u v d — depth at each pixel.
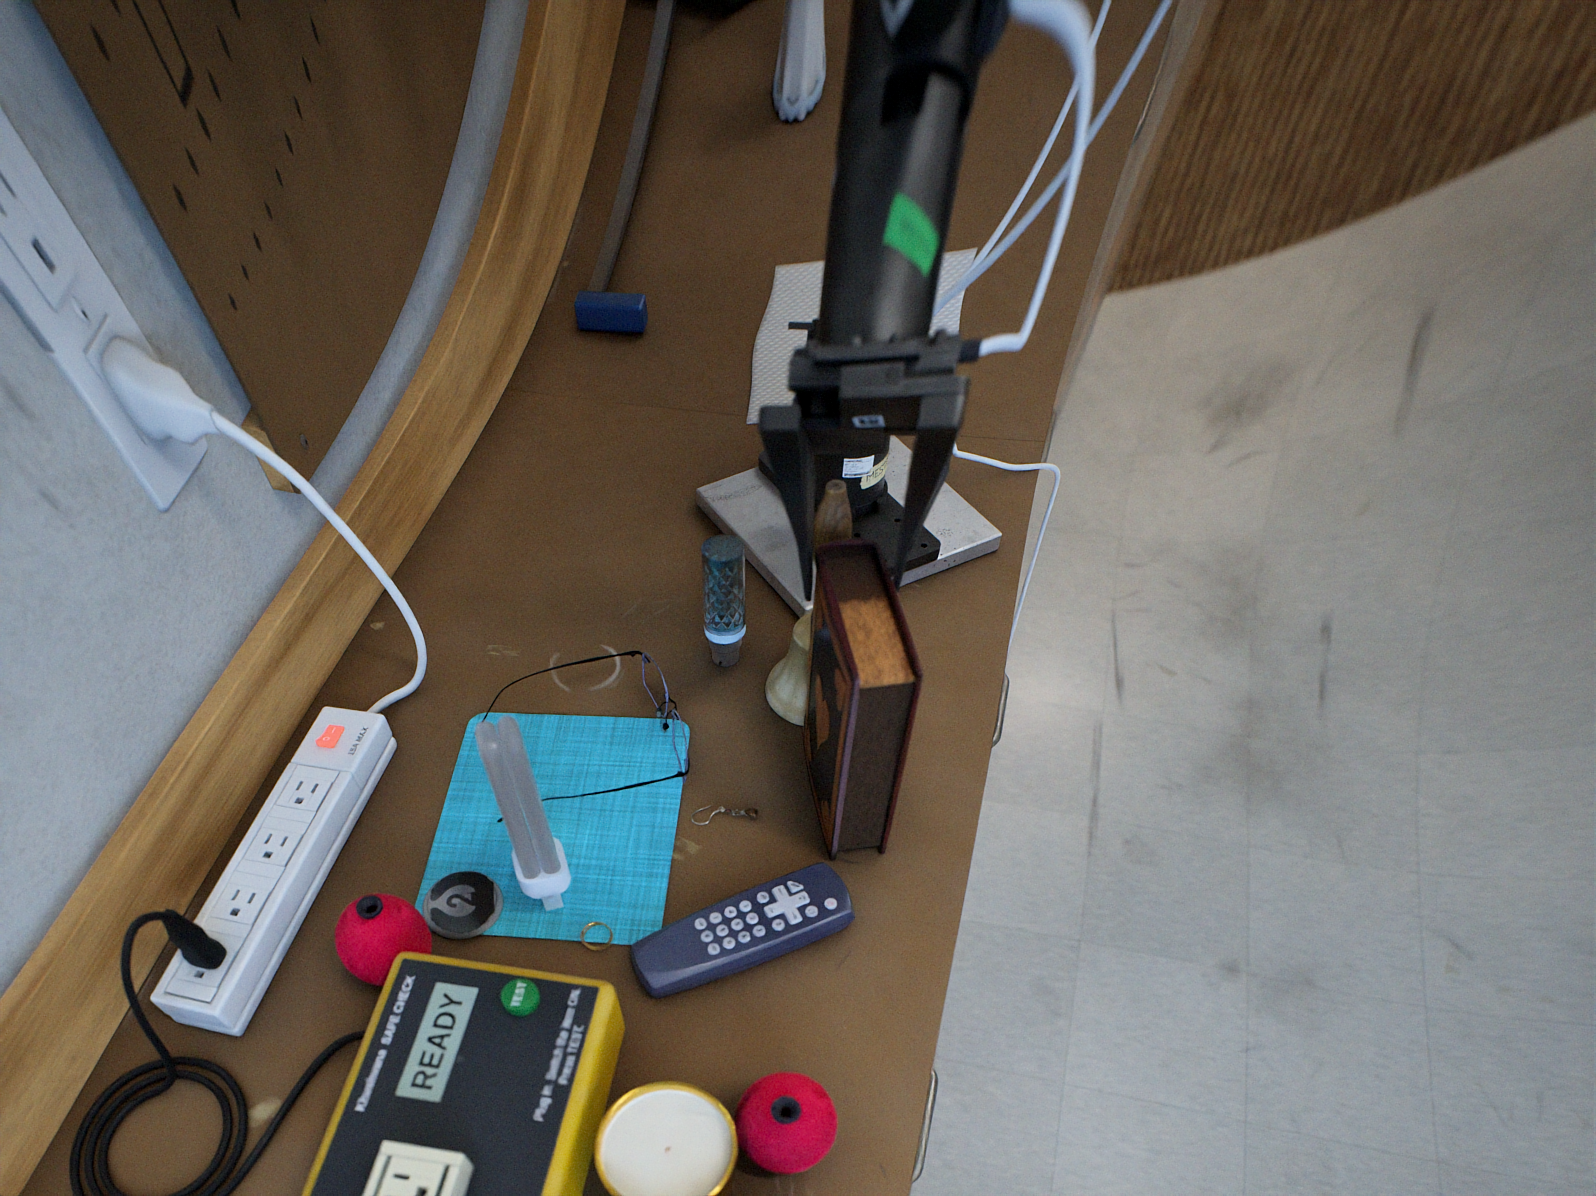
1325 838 1.704
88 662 0.553
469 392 0.826
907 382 0.411
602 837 0.635
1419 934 1.604
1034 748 1.831
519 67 0.900
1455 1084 1.480
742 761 0.661
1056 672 1.920
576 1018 0.503
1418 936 1.602
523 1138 0.474
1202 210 2.486
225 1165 0.539
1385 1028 1.529
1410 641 1.894
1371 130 2.458
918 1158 0.640
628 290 0.939
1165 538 2.087
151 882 0.591
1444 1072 1.490
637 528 0.783
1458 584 1.939
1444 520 2.012
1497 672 1.837
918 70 0.406
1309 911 1.636
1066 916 1.656
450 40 0.809
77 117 0.567
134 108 0.566
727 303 0.922
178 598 0.605
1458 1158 1.427
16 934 0.543
